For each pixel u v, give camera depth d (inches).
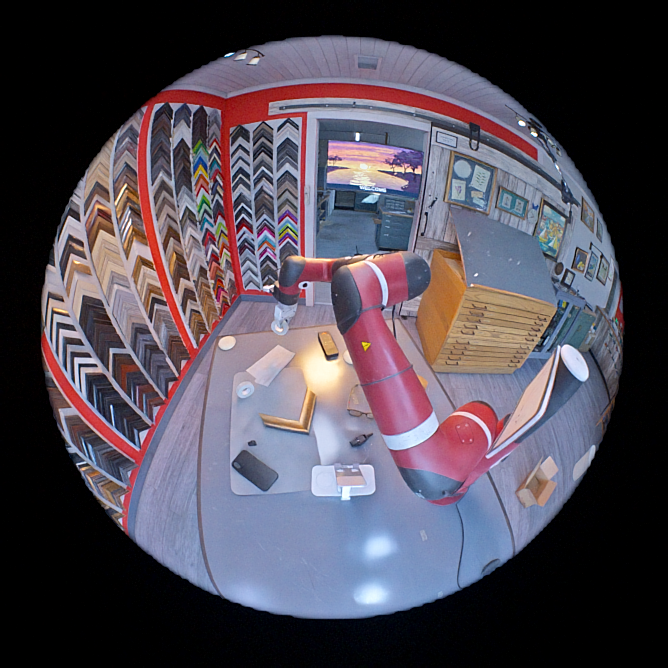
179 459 48.70
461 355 71.39
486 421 14.75
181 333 66.52
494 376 79.44
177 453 50.03
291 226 87.25
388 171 63.86
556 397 8.91
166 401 57.70
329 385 35.96
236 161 68.64
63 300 18.13
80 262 22.02
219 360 38.44
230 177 74.07
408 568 13.53
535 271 58.12
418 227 80.79
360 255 24.02
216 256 81.24
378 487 23.11
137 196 33.95
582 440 42.09
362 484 17.85
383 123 57.37
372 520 19.58
